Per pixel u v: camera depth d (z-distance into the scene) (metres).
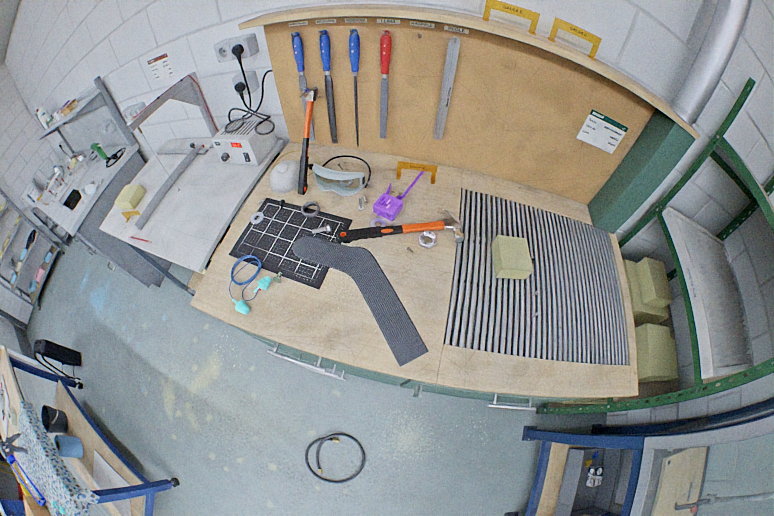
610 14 0.294
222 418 1.122
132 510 0.468
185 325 1.385
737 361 0.277
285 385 1.266
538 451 1.067
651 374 0.581
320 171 0.722
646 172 0.492
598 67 0.347
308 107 0.659
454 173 0.831
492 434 1.147
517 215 0.752
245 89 0.700
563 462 0.855
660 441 0.335
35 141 0.877
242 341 1.373
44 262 1.343
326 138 0.861
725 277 0.442
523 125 0.641
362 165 0.837
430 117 0.709
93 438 0.626
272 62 0.618
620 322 0.568
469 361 0.532
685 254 0.485
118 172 0.968
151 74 0.661
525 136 0.669
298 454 1.073
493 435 1.143
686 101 0.285
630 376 0.482
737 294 0.406
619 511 0.571
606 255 0.687
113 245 1.036
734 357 0.286
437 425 1.185
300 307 0.586
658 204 0.641
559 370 0.512
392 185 0.791
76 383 0.903
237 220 0.713
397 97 0.675
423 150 0.822
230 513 0.811
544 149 0.682
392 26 0.492
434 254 0.670
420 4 0.456
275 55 0.596
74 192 0.805
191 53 0.605
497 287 0.631
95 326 1.257
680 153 0.384
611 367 0.502
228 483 0.918
